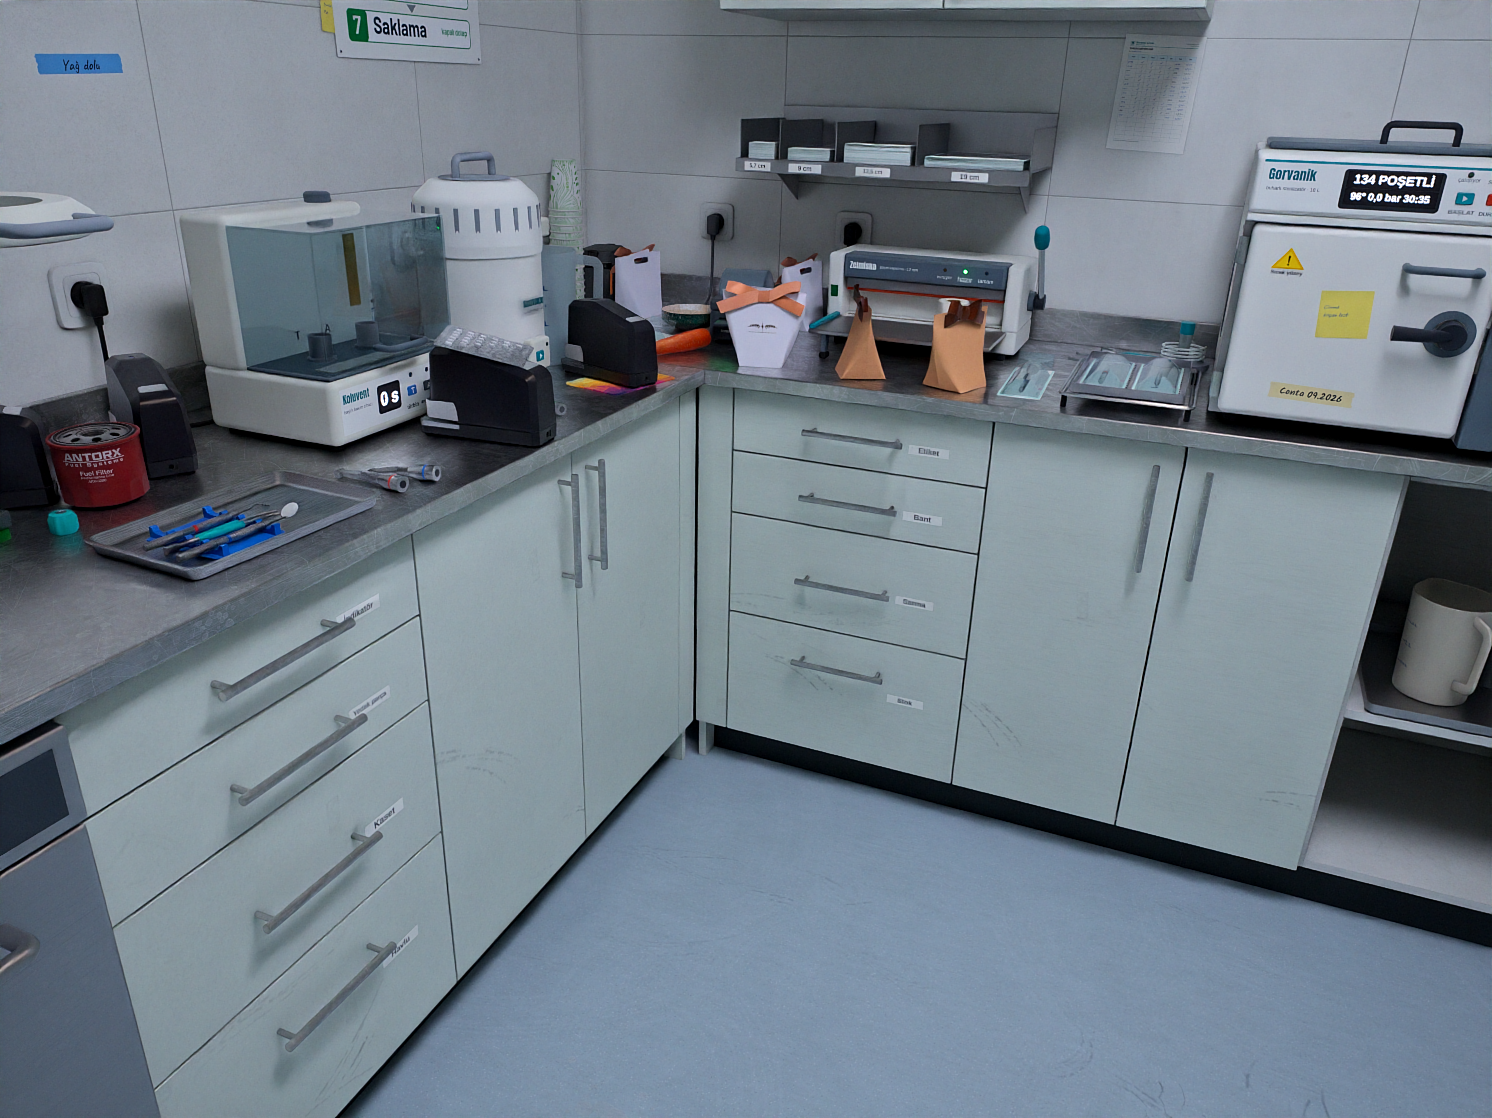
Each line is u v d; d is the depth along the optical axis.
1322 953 1.948
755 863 2.138
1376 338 1.633
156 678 1.080
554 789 1.884
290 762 1.235
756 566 2.224
